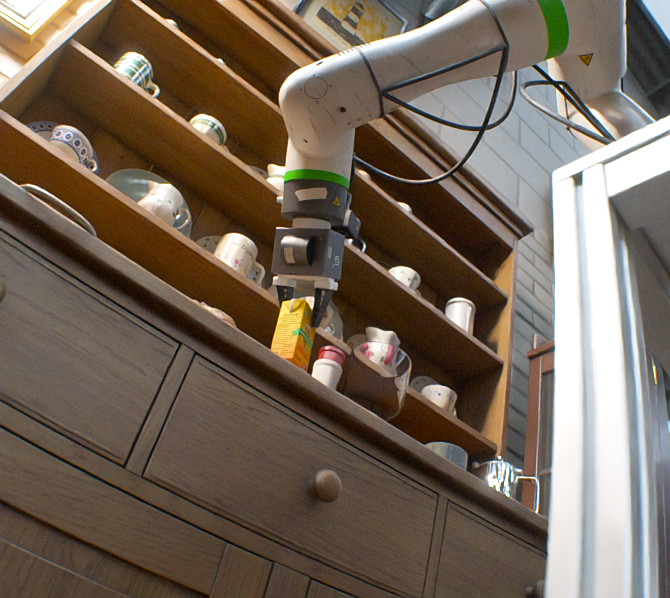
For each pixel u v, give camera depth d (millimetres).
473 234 1899
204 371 685
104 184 1024
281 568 643
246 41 1557
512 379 1881
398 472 812
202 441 648
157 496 591
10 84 963
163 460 611
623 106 852
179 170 1289
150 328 663
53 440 548
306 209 904
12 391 541
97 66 1120
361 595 691
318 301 924
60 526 520
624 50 846
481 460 1427
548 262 2357
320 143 852
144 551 560
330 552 690
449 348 1553
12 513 505
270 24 1504
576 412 302
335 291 1482
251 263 1199
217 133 1268
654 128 386
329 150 890
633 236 414
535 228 2405
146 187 1240
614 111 853
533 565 901
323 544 689
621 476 262
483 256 1932
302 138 849
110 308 641
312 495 704
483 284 1676
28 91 1064
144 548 561
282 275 954
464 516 850
